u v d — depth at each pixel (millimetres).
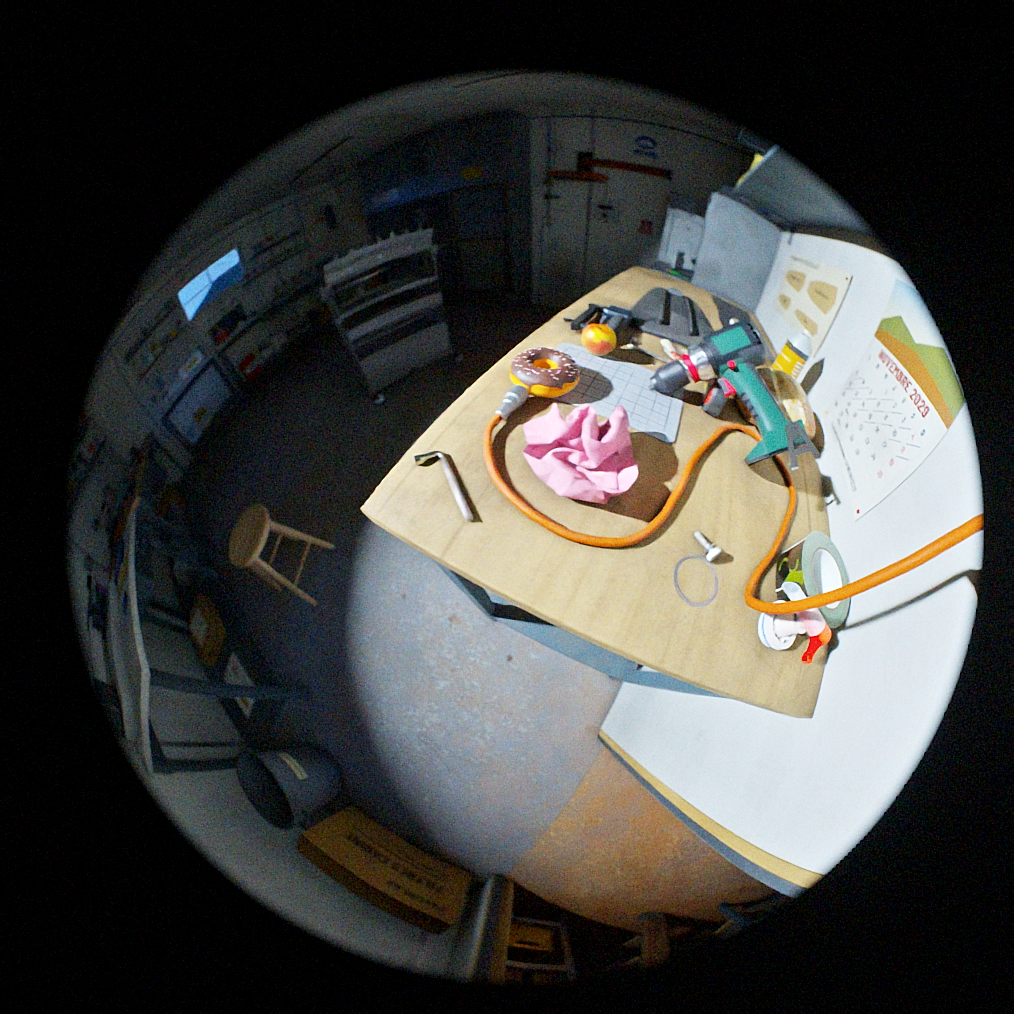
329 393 1883
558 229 1603
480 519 297
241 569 1193
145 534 445
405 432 1589
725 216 442
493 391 391
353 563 1222
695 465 328
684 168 534
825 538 221
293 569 1203
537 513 288
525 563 275
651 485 314
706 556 273
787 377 302
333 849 350
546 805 754
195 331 1005
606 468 308
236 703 706
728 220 452
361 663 1016
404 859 497
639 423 356
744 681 209
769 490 312
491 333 2140
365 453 1530
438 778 807
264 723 696
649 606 253
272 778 526
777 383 307
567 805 750
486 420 363
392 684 984
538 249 1874
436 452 329
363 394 1816
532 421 329
